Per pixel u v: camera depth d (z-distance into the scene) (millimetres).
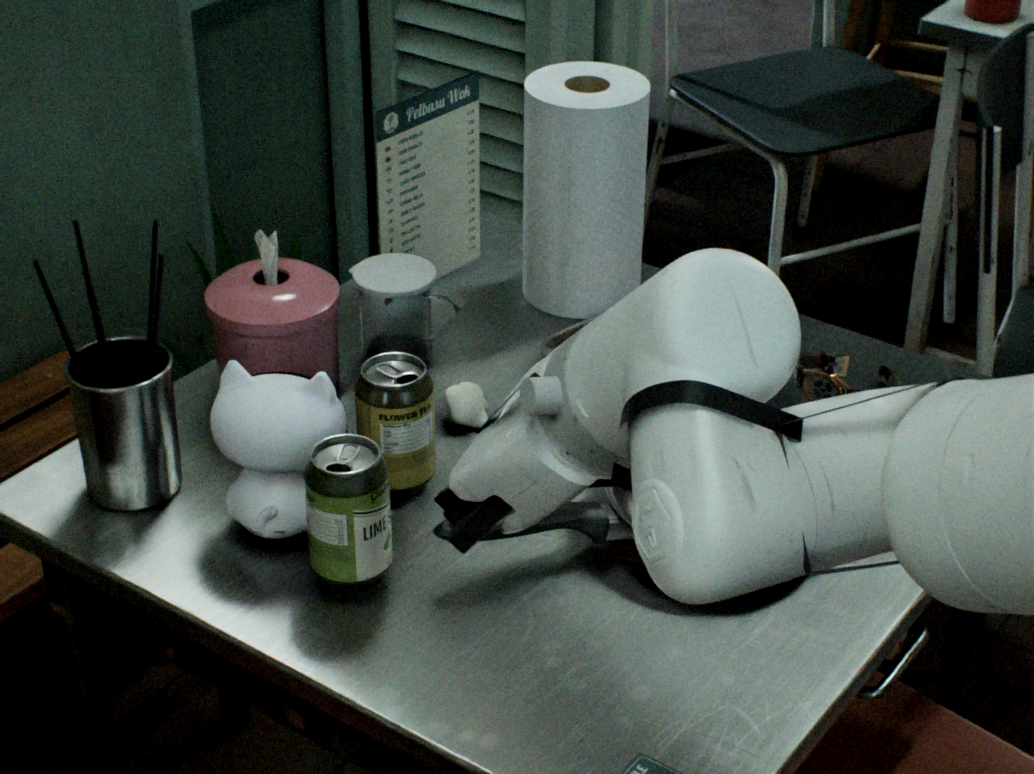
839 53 3210
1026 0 2570
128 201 2256
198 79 2392
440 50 2533
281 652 1269
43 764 2201
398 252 1690
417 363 1419
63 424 2077
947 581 585
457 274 1790
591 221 1652
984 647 2421
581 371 787
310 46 2569
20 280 2143
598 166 1621
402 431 1397
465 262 1782
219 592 1329
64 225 2175
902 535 591
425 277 1585
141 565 1357
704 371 715
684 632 1294
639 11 2587
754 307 730
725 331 721
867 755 1605
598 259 1676
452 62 2520
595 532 1359
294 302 1493
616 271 1692
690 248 3487
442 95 1658
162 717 2279
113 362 1432
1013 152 2293
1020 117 2284
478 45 2499
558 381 808
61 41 2075
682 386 710
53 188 2140
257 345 1495
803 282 3365
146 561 1362
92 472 1407
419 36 2553
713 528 695
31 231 2132
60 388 2150
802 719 1213
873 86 3070
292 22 2518
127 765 2201
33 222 2130
